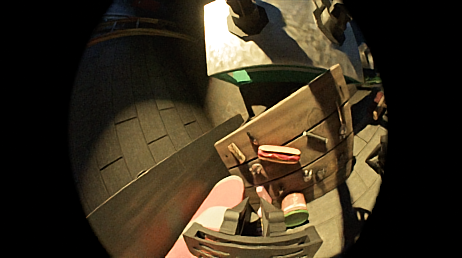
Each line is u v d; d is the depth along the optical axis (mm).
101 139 179
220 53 362
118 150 281
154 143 526
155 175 182
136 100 473
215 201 187
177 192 212
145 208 120
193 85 1129
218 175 375
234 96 955
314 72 439
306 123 208
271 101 814
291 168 261
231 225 76
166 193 185
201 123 1042
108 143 224
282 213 71
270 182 310
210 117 1152
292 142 241
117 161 257
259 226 257
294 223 203
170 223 148
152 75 660
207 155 375
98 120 168
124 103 375
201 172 314
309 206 235
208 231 68
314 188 229
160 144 565
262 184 328
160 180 188
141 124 476
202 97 1121
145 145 461
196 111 1049
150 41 696
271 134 265
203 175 315
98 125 166
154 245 79
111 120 266
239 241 55
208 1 632
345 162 141
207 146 397
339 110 133
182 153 284
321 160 202
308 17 126
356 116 205
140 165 386
